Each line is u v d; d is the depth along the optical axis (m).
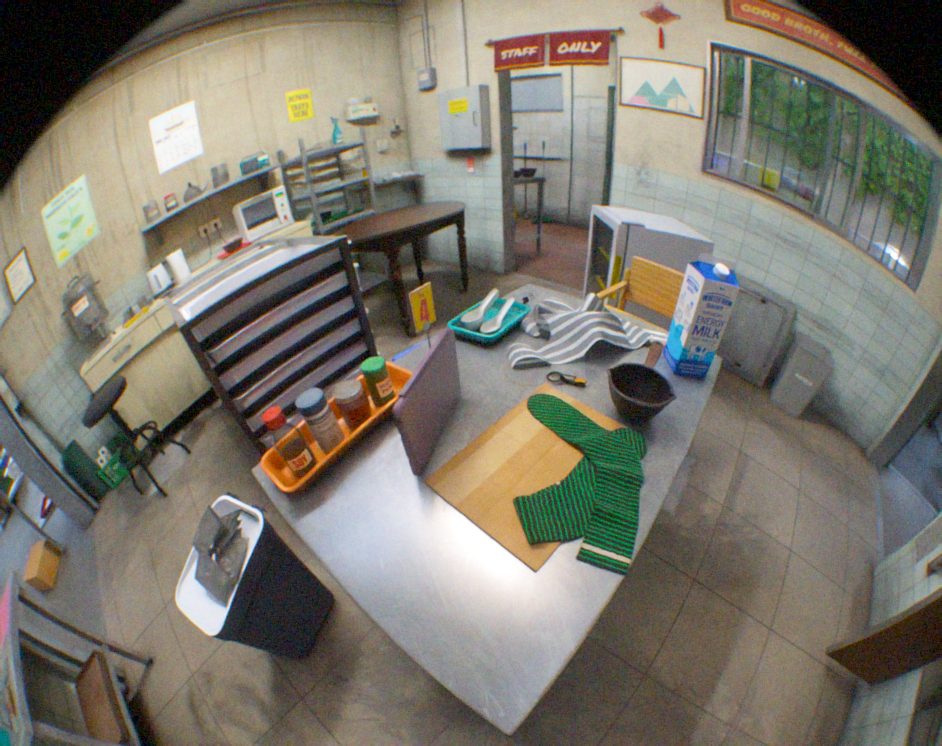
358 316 1.226
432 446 0.531
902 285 0.663
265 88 0.929
